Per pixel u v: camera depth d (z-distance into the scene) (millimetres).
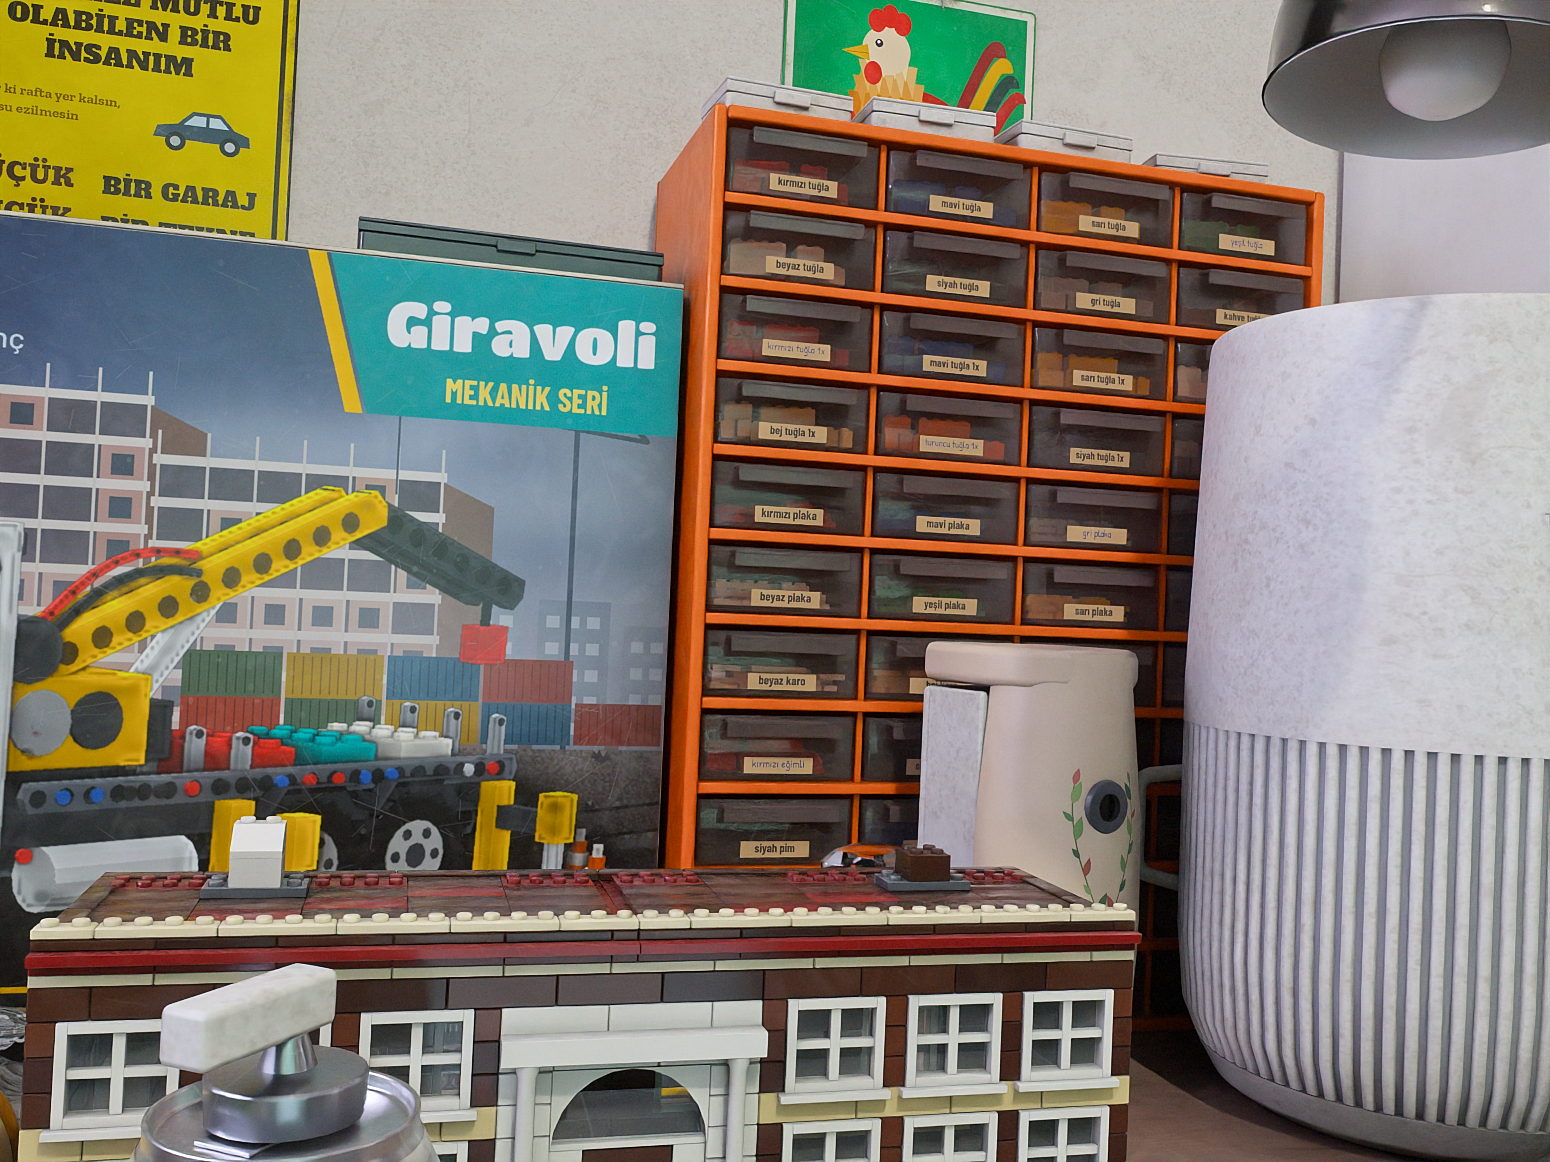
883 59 966
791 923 432
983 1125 450
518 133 899
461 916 407
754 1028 425
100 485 707
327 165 866
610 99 916
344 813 739
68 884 701
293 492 733
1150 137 1030
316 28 865
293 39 857
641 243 921
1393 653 631
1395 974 625
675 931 422
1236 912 684
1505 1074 612
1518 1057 612
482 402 761
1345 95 560
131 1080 434
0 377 694
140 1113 383
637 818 783
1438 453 629
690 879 498
